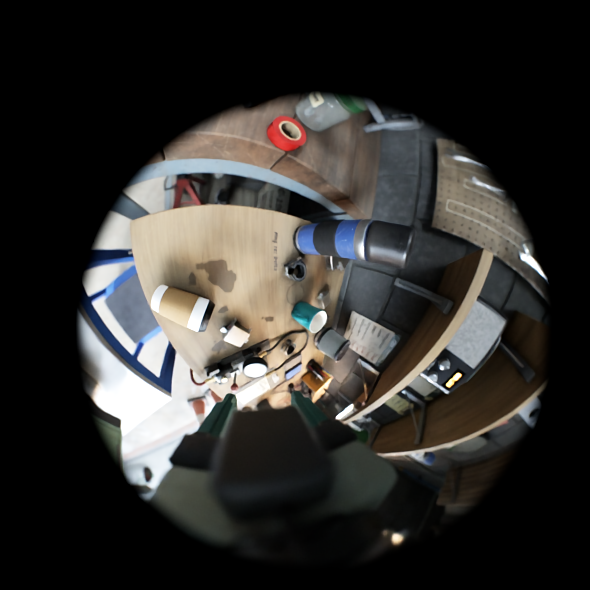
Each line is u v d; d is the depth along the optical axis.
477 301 0.094
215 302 0.185
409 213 0.195
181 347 0.156
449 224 0.118
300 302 0.360
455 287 0.122
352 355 0.625
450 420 0.167
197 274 0.134
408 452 0.233
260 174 0.099
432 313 0.220
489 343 0.081
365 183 0.167
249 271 0.208
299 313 0.339
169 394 0.143
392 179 0.153
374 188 0.196
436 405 0.279
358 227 0.128
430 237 0.190
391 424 0.512
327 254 0.211
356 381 0.672
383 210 0.246
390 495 0.366
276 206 0.388
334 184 0.134
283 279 0.281
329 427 0.055
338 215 0.305
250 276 0.215
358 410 0.412
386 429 0.517
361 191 0.180
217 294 0.181
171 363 0.205
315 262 0.326
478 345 0.103
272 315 0.315
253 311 0.264
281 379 0.533
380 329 0.448
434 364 0.191
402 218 0.220
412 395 0.395
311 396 0.678
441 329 0.141
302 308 0.338
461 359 0.138
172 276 0.099
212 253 0.136
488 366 0.112
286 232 0.212
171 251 0.079
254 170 0.083
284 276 0.278
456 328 0.110
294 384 0.683
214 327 0.205
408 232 0.090
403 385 0.217
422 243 0.218
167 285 0.098
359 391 0.681
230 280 0.188
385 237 0.111
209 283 0.159
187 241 0.092
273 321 0.329
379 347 0.478
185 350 0.165
